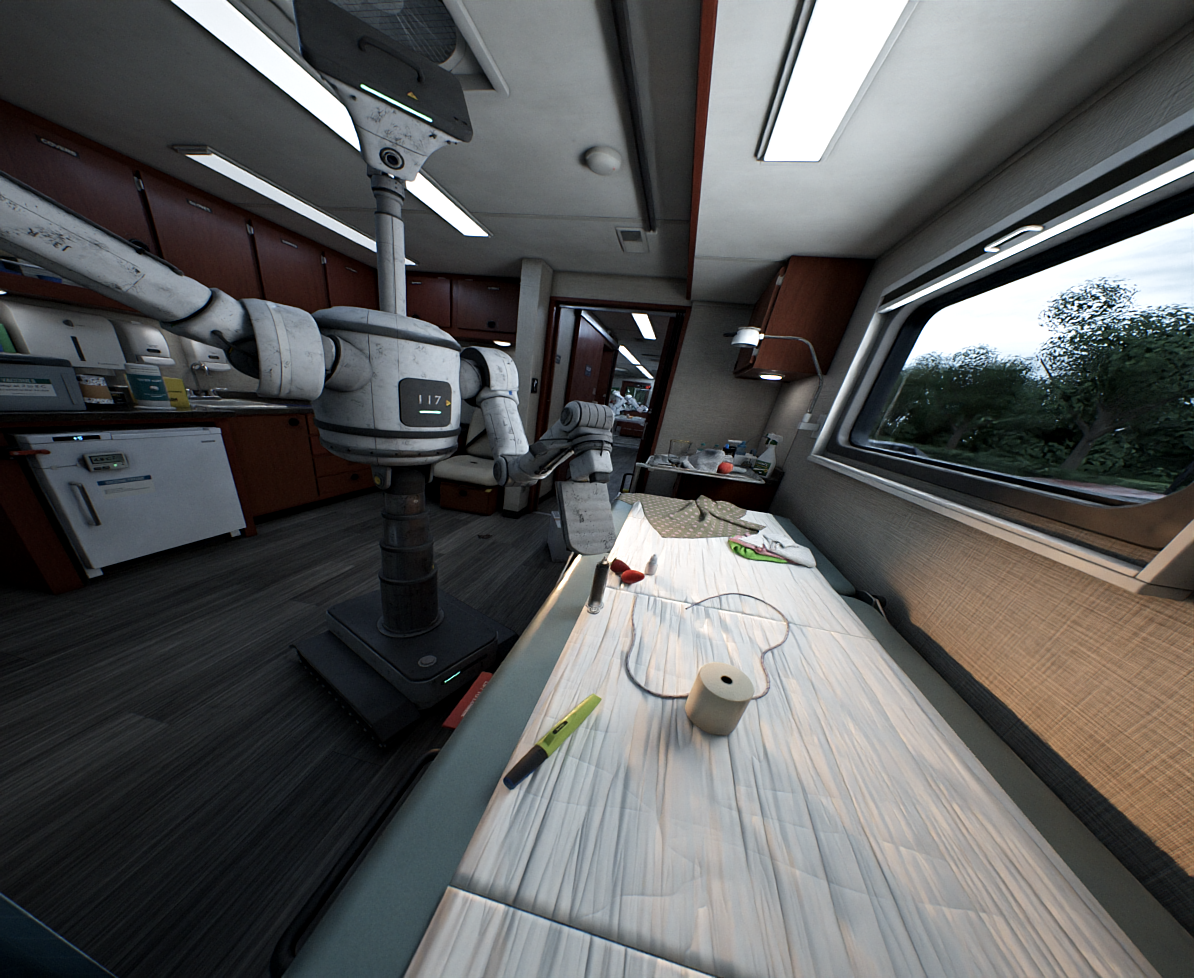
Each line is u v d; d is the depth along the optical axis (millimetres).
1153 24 523
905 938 254
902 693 492
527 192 1382
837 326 1441
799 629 616
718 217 1178
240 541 1960
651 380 10614
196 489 1692
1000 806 354
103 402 1441
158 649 1199
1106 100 607
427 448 880
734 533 1064
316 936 231
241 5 767
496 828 290
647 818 309
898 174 887
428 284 2578
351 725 1018
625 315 3187
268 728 983
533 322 2196
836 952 243
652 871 275
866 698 476
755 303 1905
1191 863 326
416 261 2352
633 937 240
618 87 871
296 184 1526
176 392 1677
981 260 739
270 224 1963
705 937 243
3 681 1029
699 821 311
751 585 754
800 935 249
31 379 1218
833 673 516
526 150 1140
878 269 1297
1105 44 556
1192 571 359
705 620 610
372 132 614
